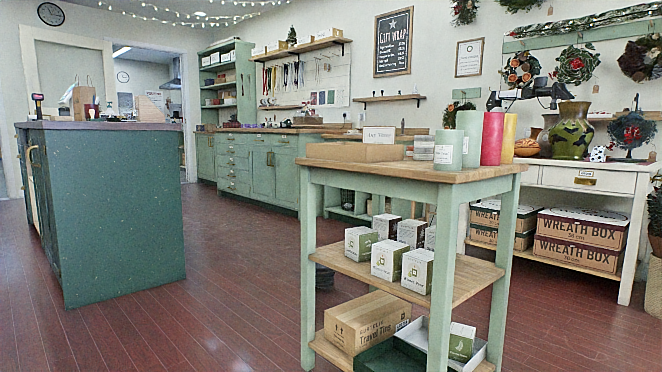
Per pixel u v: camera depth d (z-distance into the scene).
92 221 1.801
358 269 1.145
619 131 2.062
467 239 2.563
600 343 1.561
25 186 3.138
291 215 3.758
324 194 3.640
